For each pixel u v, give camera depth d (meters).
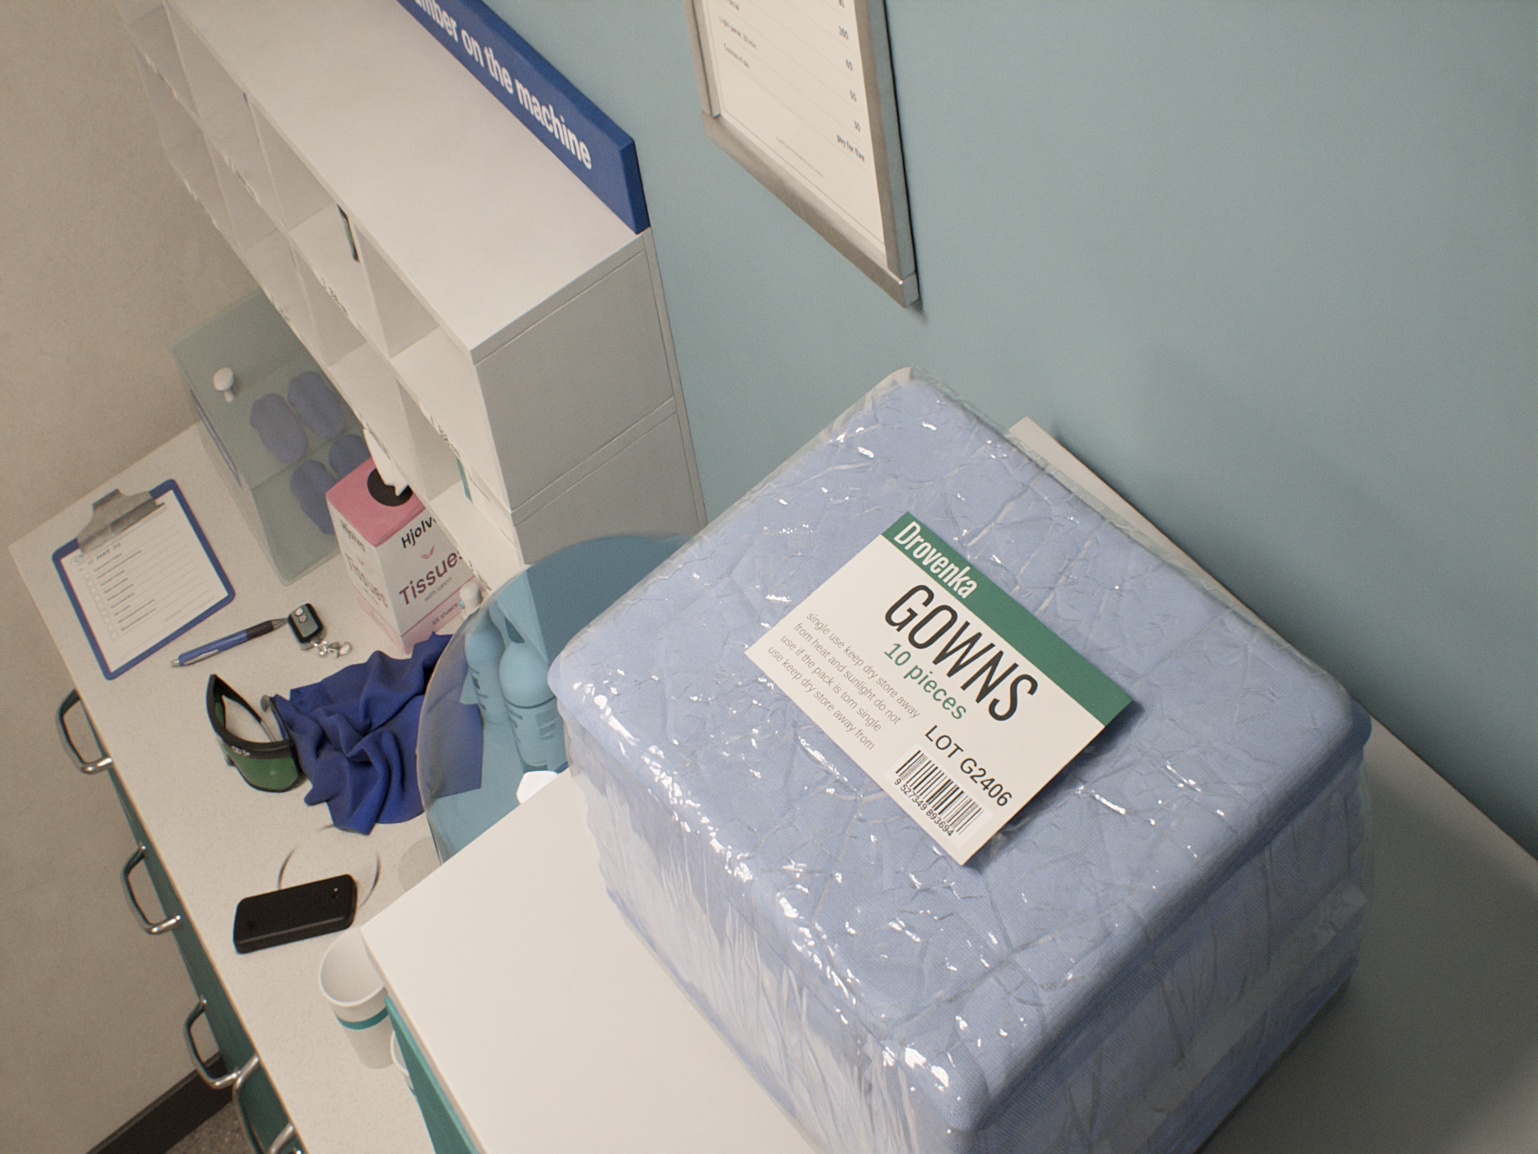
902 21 1.231
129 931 3.052
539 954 1.059
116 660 2.453
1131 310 1.136
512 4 1.783
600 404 1.734
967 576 0.968
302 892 2.156
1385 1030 0.942
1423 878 0.989
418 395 1.843
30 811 2.888
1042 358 1.238
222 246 2.752
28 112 2.544
